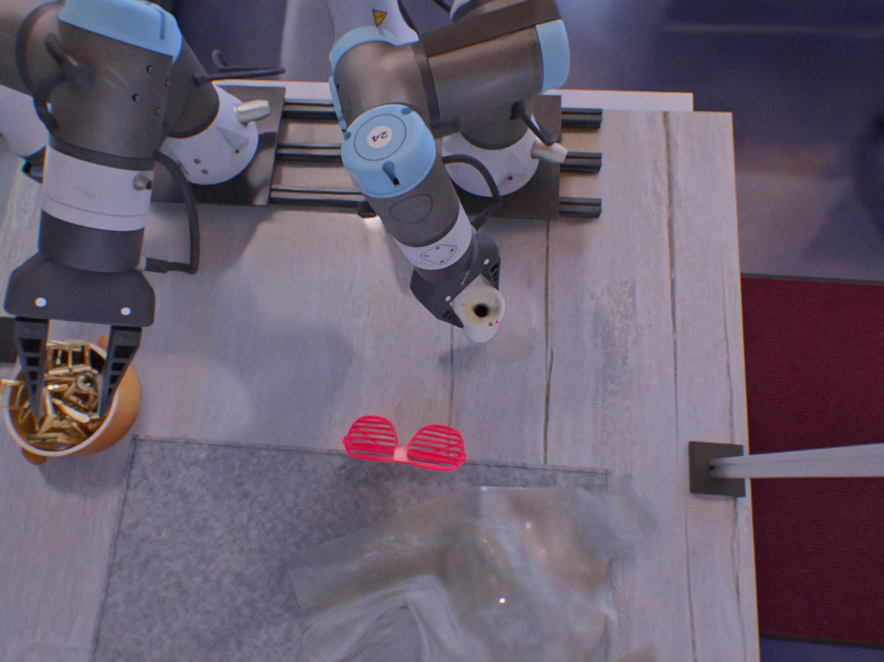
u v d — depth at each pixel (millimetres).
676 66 1819
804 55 1805
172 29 373
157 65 370
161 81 378
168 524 720
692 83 1802
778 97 1775
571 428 726
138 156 385
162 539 716
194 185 805
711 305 754
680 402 727
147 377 770
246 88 838
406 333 766
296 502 718
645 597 676
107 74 354
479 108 483
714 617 667
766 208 1692
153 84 373
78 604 707
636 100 834
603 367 742
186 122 706
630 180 801
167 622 693
